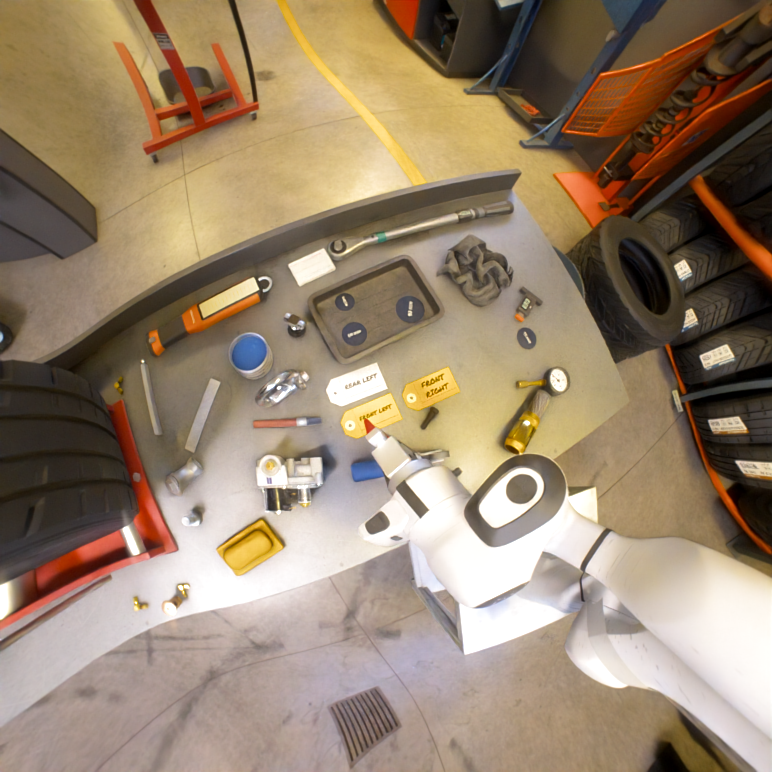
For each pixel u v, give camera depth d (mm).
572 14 1816
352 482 717
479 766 1294
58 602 566
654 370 1895
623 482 1710
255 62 2145
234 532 665
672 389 1894
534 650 1445
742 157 1089
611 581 324
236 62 2124
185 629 1279
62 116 1812
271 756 1207
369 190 1893
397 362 779
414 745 1276
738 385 1378
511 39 1861
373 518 439
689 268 1394
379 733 1270
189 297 756
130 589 588
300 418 720
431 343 797
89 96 1876
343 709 1278
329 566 674
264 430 718
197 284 740
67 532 248
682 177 1264
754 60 1182
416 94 2187
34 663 548
